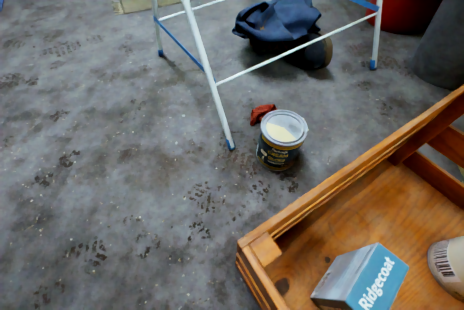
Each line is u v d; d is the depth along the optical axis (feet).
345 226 1.516
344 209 1.584
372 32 3.005
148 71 2.633
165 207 1.665
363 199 1.623
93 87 2.490
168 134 2.071
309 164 1.847
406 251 1.418
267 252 0.732
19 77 2.630
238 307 1.303
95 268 1.440
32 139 2.078
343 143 1.961
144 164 1.888
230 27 3.180
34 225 1.612
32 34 3.209
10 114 2.276
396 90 2.335
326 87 2.390
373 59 2.463
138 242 1.526
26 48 2.996
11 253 1.506
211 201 1.683
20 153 1.988
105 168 1.875
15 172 1.875
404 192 1.646
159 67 2.673
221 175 1.808
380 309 0.866
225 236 1.534
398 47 2.786
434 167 1.594
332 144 1.957
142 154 1.948
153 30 3.186
